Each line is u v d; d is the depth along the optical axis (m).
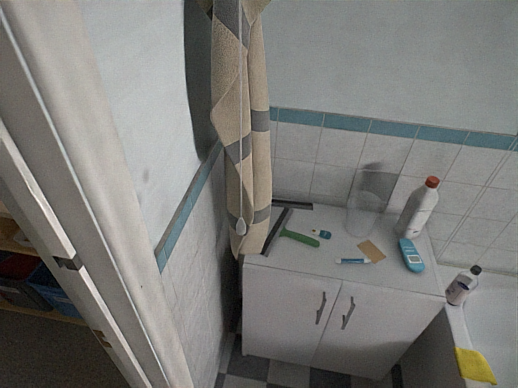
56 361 1.544
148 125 0.508
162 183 0.594
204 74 0.737
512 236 1.239
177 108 0.612
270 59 0.969
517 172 1.058
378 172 1.153
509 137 0.985
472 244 1.303
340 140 1.095
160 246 0.611
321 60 0.945
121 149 0.406
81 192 0.372
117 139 0.394
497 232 1.239
